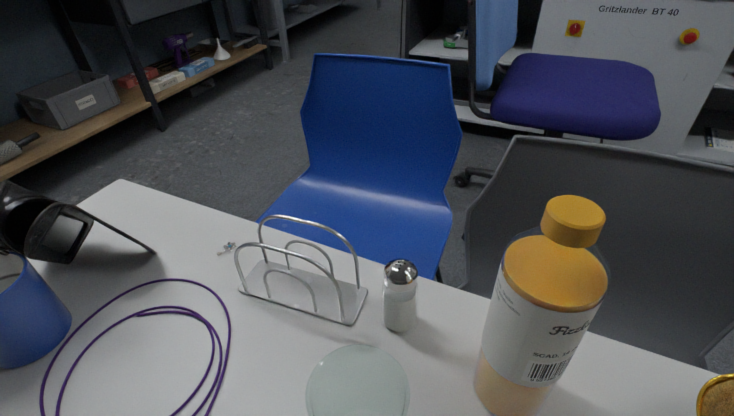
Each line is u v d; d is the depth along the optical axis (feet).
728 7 4.686
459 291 1.514
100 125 6.886
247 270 1.652
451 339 1.358
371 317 1.443
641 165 1.876
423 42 7.064
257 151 7.231
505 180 2.127
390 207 3.413
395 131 3.274
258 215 5.802
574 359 1.281
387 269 1.252
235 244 1.776
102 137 7.969
